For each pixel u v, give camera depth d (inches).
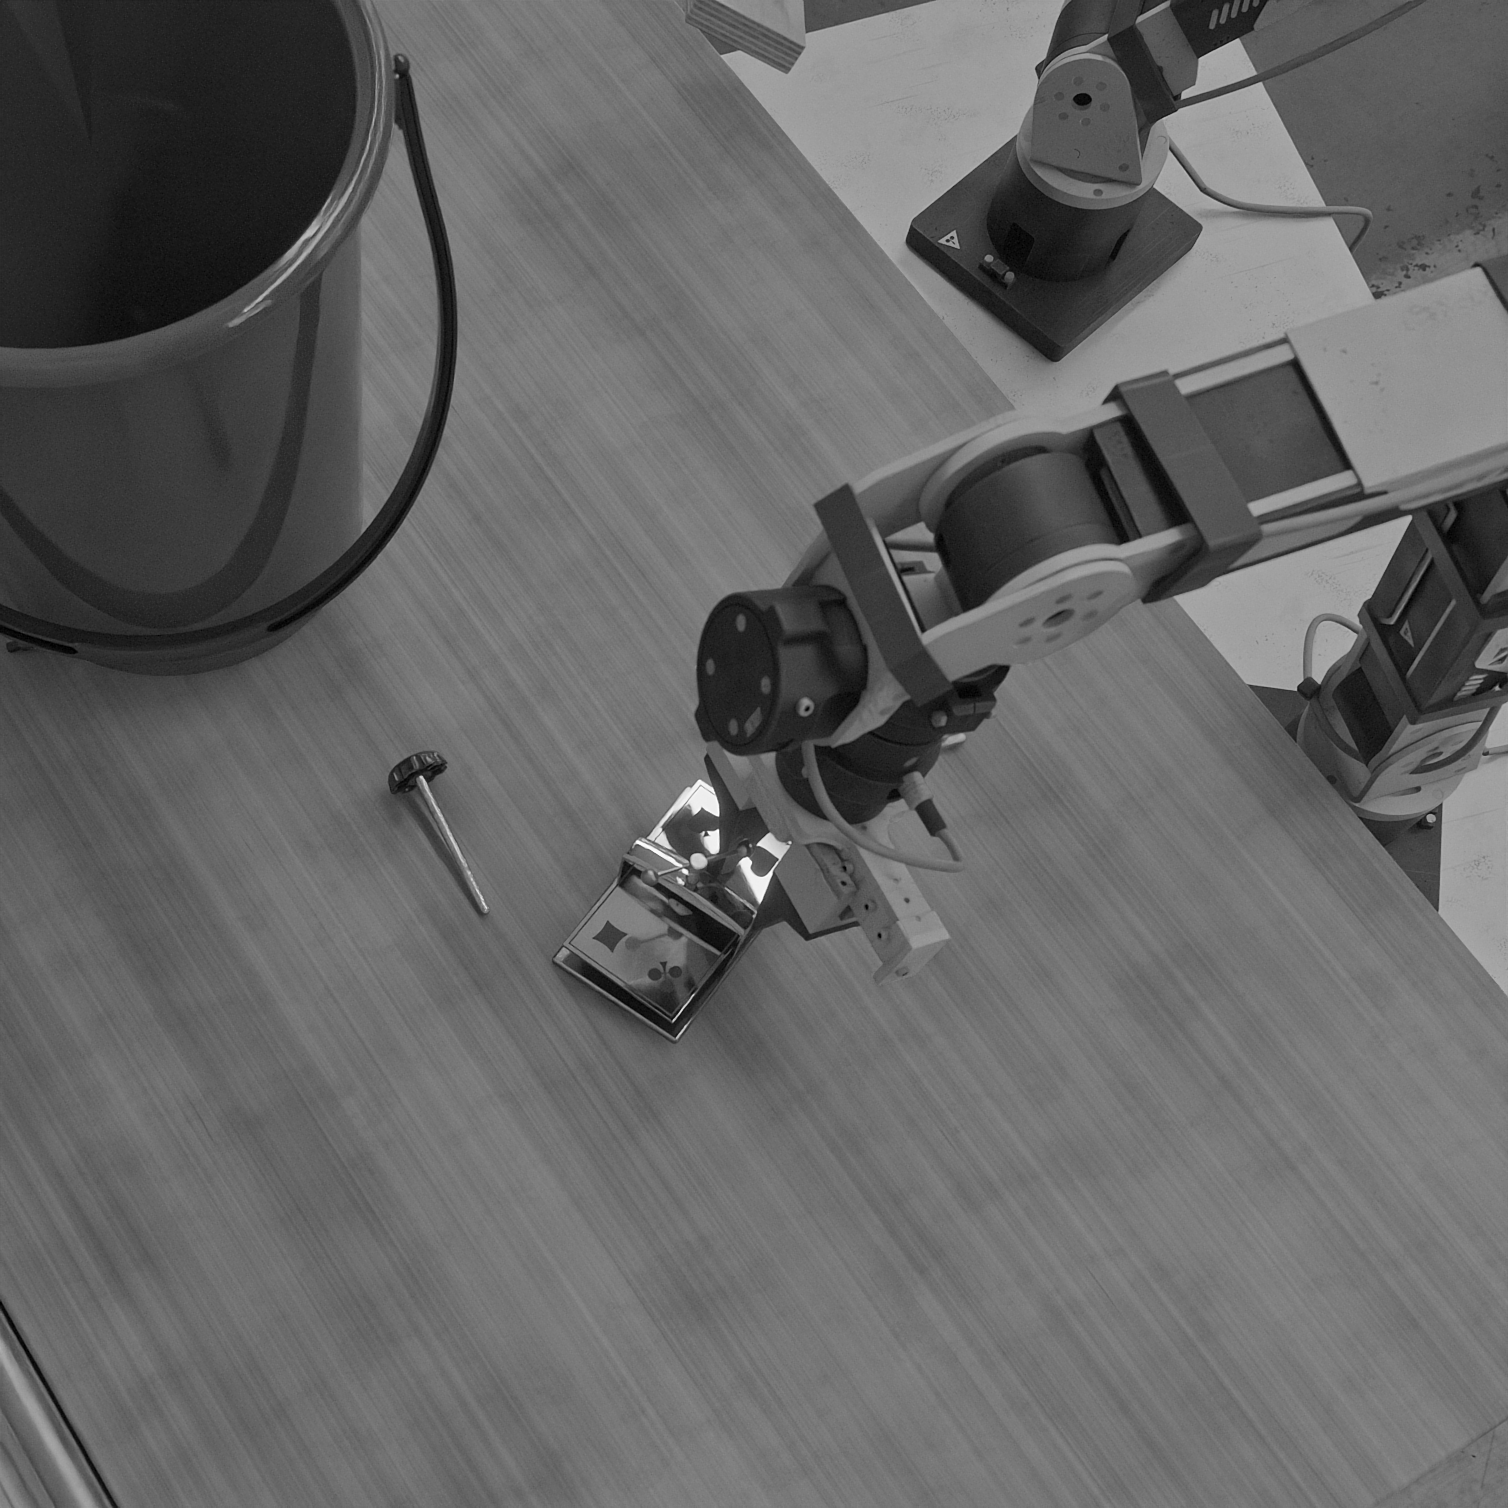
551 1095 32.64
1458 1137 32.03
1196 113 44.44
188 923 33.68
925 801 26.62
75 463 27.59
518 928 33.49
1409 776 34.97
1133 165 39.33
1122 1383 31.06
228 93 30.25
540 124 38.19
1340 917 33.16
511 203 37.68
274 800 34.29
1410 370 22.07
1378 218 78.92
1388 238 78.64
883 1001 32.95
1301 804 33.75
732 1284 31.67
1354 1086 32.32
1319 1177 31.91
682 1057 32.77
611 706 34.62
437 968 33.33
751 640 23.97
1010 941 33.19
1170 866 33.50
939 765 34.14
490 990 33.19
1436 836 38.73
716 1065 32.71
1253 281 43.14
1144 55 36.81
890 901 27.55
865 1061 32.66
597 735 34.47
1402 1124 32.12
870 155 44.35
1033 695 34.47
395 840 34.01
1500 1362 30.99
